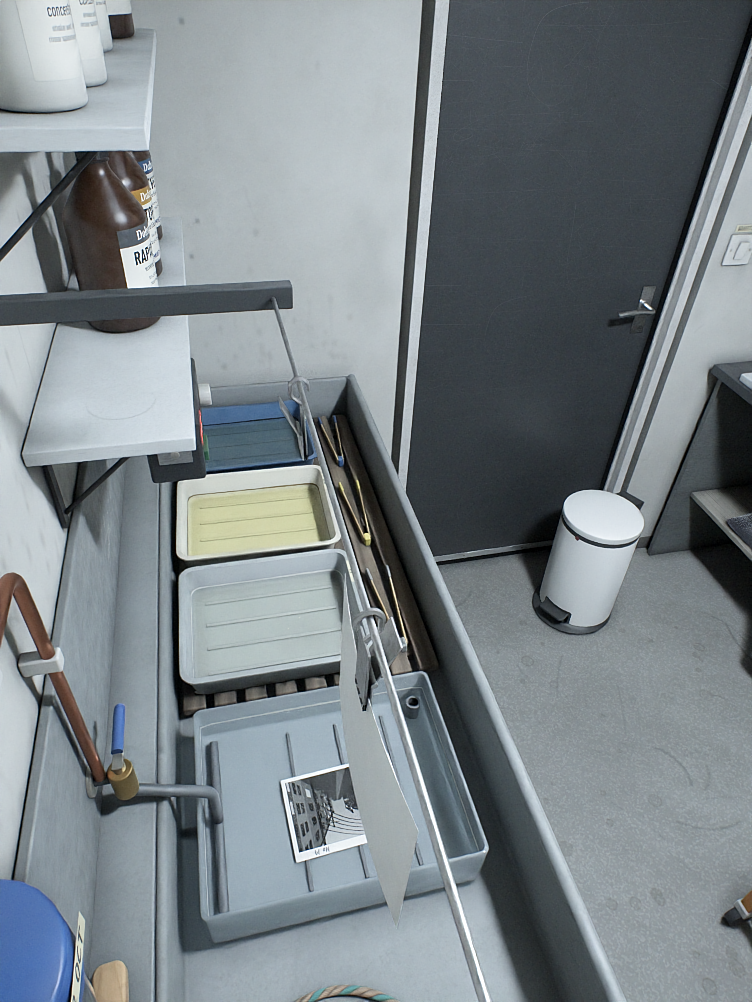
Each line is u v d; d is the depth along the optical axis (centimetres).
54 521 90.5
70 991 37.4
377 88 146.9
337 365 187.5
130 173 108.6
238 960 89.8
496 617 240.6
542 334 204.5
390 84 147.0
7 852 61.0
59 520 93.2
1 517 70.2
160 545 130.7
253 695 117.8
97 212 92.7
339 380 184.2
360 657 38.1
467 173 169.1
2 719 63.7
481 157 167.4
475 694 109.4
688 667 226.9
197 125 143.3
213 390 177.3
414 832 33.3
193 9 130.9
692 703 215.9
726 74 168.7
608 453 243.1
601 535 211.9
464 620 238.9
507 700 214.0
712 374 222.3
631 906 168.8
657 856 178.5
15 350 82.3
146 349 99.8
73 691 84.0
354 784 46.7
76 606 90.6
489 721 104.3
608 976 77.8
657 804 189.5
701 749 203.4
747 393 204.6
